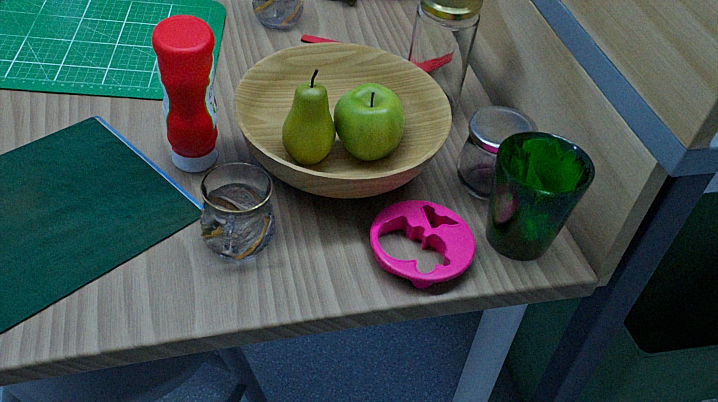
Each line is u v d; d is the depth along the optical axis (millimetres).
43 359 578
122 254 654
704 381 1120
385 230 696
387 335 1500
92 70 842
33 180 711
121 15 929
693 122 565
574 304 1176
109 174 725
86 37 887
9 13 907
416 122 775
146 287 633
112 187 713
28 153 737
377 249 660
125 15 930
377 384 1418
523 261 692
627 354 1052
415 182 758
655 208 665
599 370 1130
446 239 676
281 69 783
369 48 796
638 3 615
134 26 914
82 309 613
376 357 1460
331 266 666
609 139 669
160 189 716
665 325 1568
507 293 665
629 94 636
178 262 655
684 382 1109
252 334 618
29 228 668
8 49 855
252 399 1258
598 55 674
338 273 661
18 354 580
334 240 690
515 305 683
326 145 723
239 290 638
